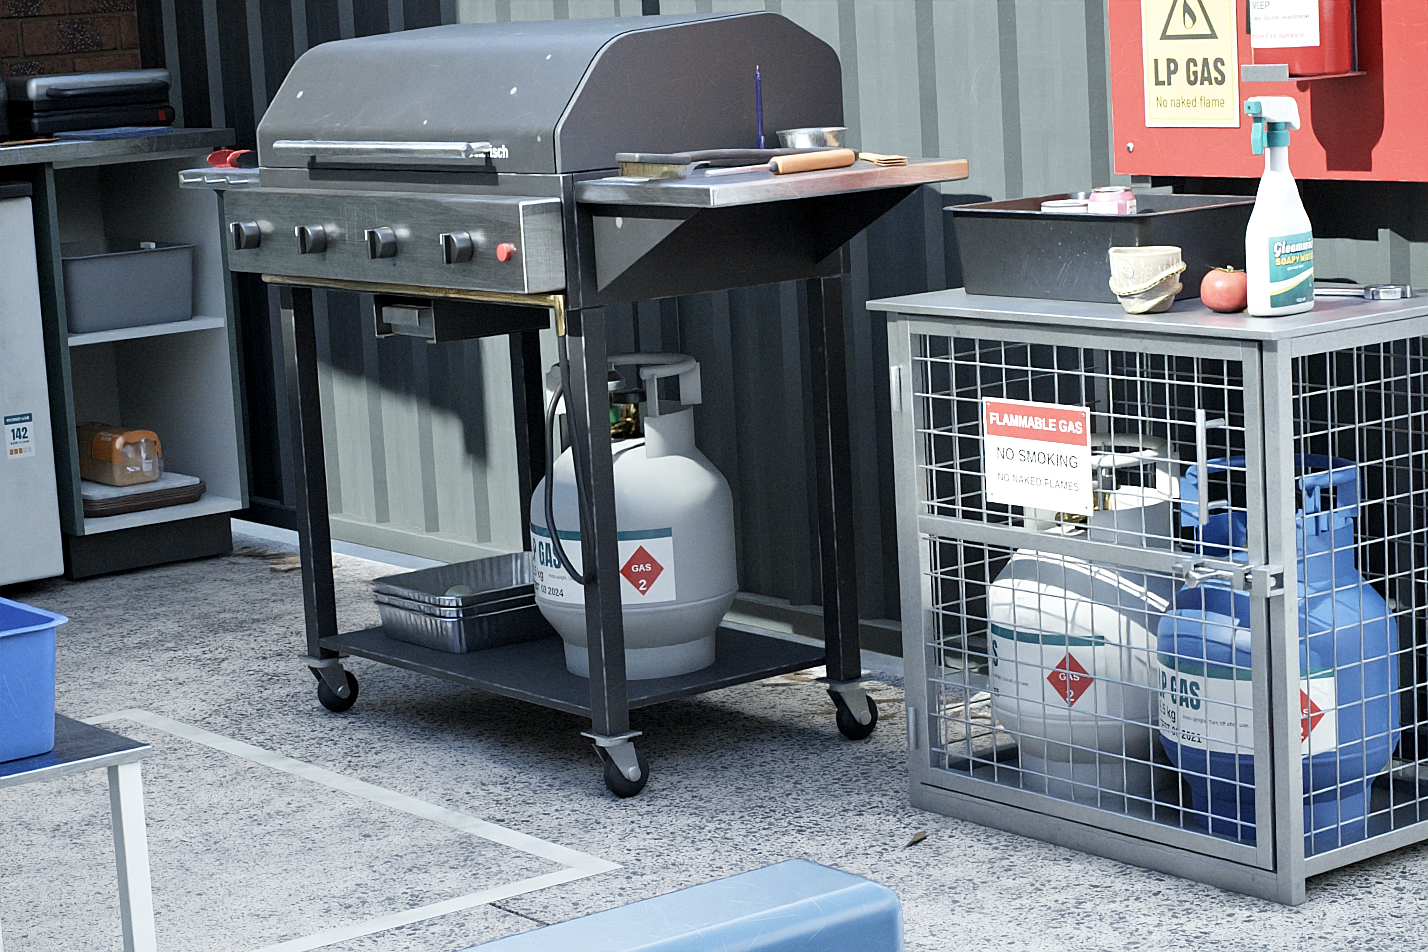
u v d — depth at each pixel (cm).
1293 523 378.4
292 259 485.5
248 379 684.9
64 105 653.5
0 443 629.8
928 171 435.5
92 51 698.0
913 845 421.6
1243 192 443.7
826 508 473.7
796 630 534.8
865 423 516.1
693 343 552.9
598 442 444.6
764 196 418.2
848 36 506.2
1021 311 406.4
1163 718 406.7
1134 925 381.1
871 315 513.2
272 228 489.2
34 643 301.5
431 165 462.6
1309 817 399.2
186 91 689.2
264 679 548.4
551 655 490.8
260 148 502.6
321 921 401.8
